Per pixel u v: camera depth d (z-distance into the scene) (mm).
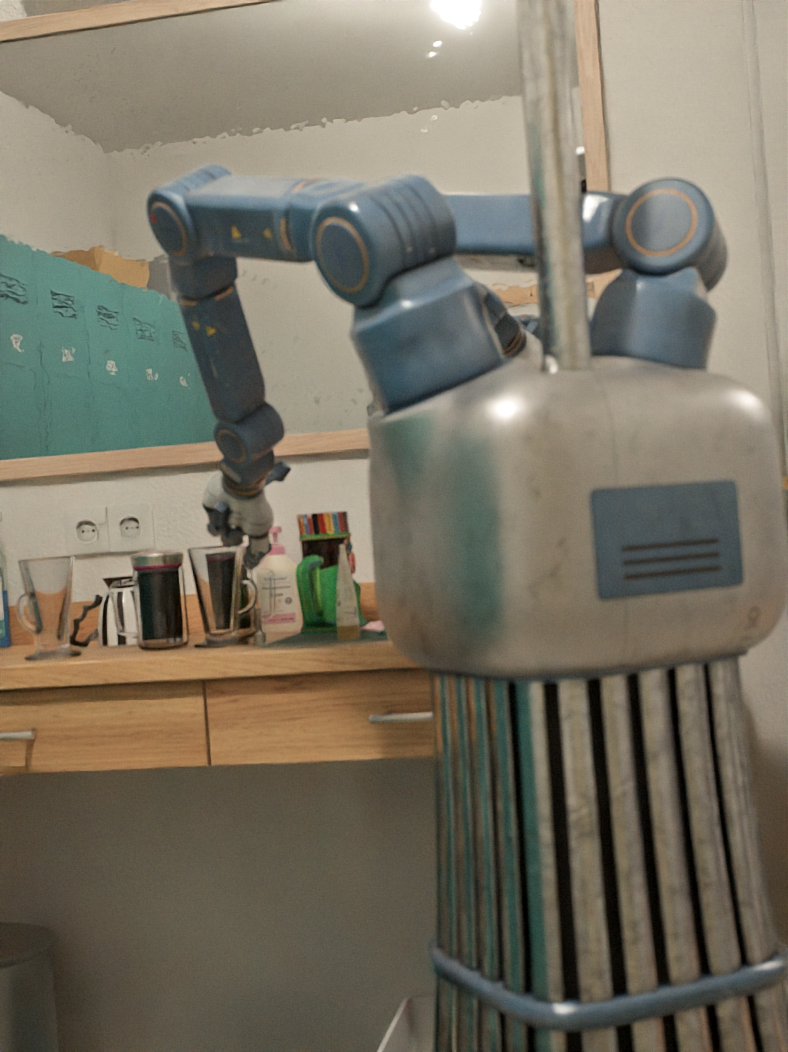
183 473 2520
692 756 1417
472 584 1353
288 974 2492
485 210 1699
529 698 1380
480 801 1448
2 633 2487
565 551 1325
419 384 1441
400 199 1441
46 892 2582
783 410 2185
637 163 2354
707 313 1567
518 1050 1389
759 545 1411
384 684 2021
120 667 2080
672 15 2340
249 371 1844
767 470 1424
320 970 2480
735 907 1434
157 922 2539
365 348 1465
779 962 1432
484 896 1446
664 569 1360
